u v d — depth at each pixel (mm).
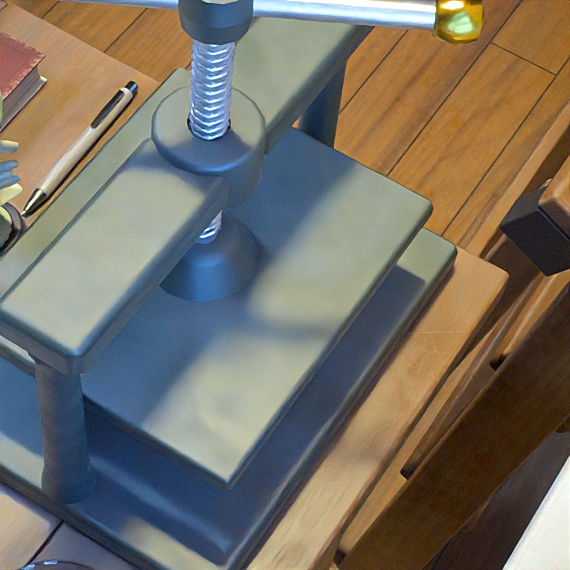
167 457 810
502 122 2062
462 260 1005
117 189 747
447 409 1514
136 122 919
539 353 1195
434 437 1495
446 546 1712
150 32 2099
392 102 2065
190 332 841
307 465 891
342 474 911
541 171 1621
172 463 879
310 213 892
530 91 2096
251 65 798
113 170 898
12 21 1087
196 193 749
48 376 741
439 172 2005
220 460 799
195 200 747
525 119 2068
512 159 2028
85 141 1021
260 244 877
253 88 790
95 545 873
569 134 1550
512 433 1296
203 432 808
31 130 1035
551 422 1254
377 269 874
